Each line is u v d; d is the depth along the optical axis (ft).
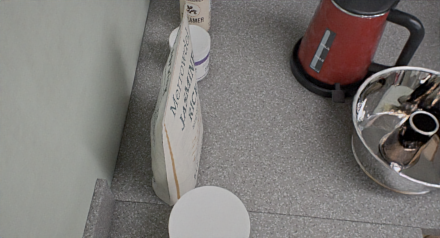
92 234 2.152
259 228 2.532
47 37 1.524
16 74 1.319
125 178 2.664
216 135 2.849
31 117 1.446
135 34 3.014
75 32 1.801
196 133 2.320
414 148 2.620
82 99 1.959
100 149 2.336
